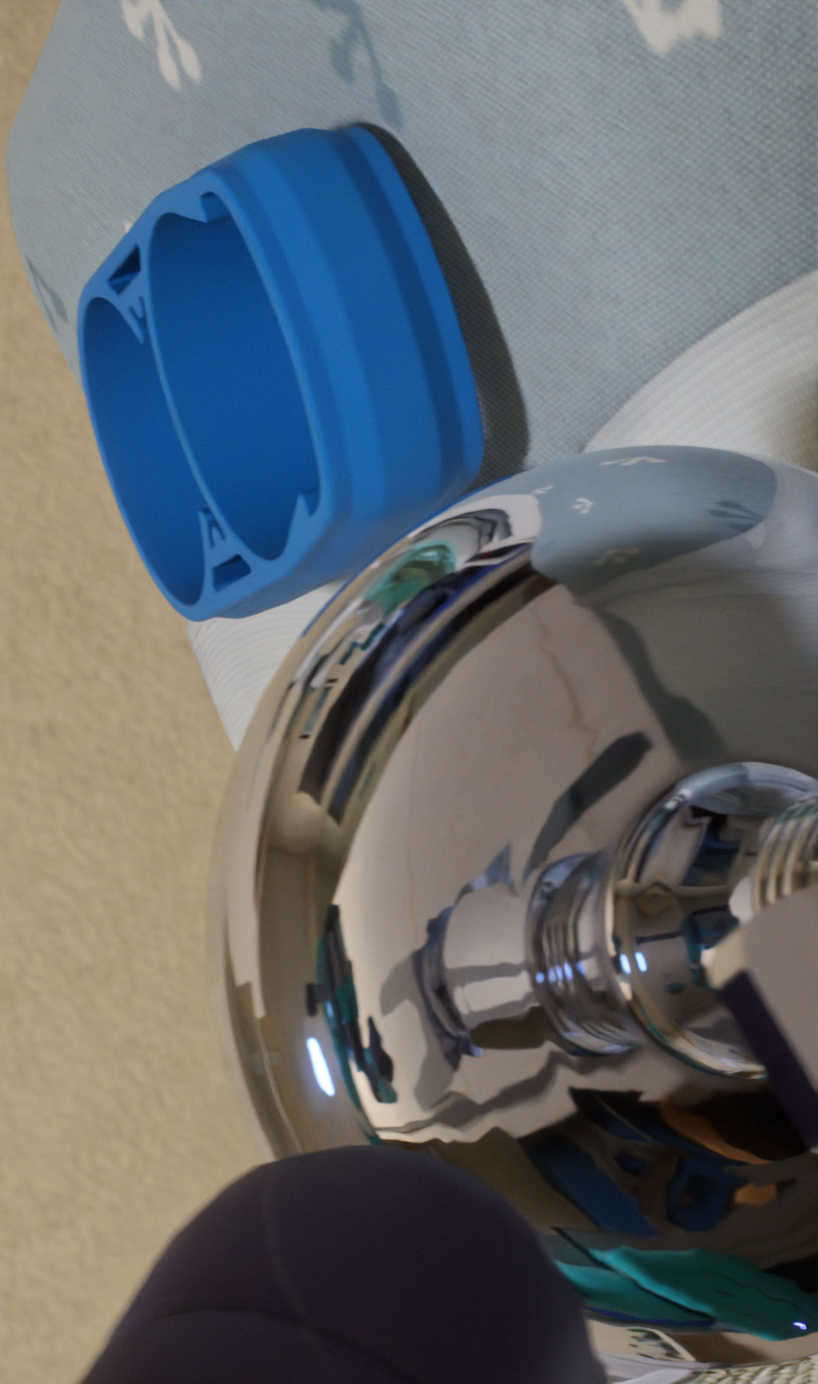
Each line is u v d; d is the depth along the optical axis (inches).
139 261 13.40
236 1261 3.41
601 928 7.75
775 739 7.95
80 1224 21.16
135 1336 3.37
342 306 11.31
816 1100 2.93
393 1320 3.33
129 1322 3.48
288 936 7.65
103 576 21.98
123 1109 21.38
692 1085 7.76
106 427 14.79
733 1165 7.76
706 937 7.39
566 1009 7.69
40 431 22.02
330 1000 7.60
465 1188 3.57
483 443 11.71
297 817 7.70
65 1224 21.12
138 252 13.14
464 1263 3.43
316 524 11.78
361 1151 3.61
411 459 11.52
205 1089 21.58
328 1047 7.60
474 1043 7.62
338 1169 3.54
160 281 12.98
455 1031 7.61
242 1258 3.41
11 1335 20.88
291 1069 7.65
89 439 22.12
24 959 21.36
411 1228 3.45
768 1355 7.79
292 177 11.43
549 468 8.17
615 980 7.74
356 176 11.49
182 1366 3.27
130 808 21.76
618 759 7.82
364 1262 3.39
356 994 7.59
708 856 7.45
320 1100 7.62
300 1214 3.45
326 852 7.65
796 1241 7.79
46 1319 20.97
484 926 7.67
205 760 21.97
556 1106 7.65
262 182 11.45
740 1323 7.74
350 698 7.76
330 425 11.38
